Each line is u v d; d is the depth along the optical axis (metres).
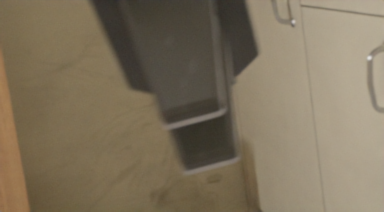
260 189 2.836
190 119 0.356
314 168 2.493
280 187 2.706
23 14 2.668
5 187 2.282
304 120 2.491
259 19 2.616
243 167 2.939
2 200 2.284
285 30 2.488
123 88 2.787
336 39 2.259
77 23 2.719
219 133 0.381
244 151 2.889
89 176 2.790
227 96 0.390
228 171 2.925
